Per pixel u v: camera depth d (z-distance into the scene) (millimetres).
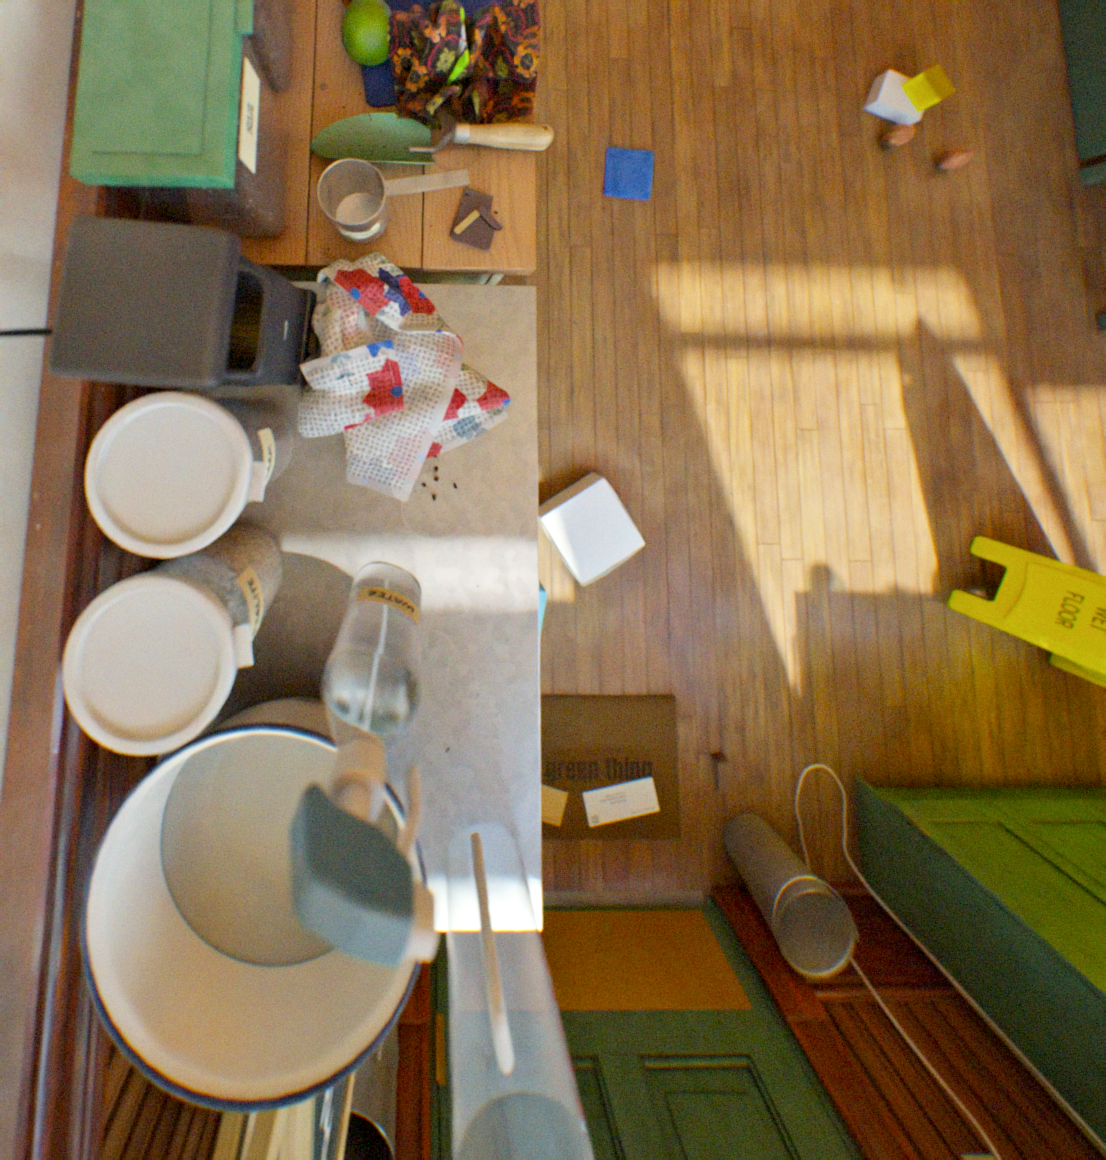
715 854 1122
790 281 1263
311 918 155
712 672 1163
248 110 323
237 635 274
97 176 277
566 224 1267
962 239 1284
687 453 1214
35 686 280
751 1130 767
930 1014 899
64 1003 294
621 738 1133
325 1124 456
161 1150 439
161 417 283
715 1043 863
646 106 1305
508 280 1249
